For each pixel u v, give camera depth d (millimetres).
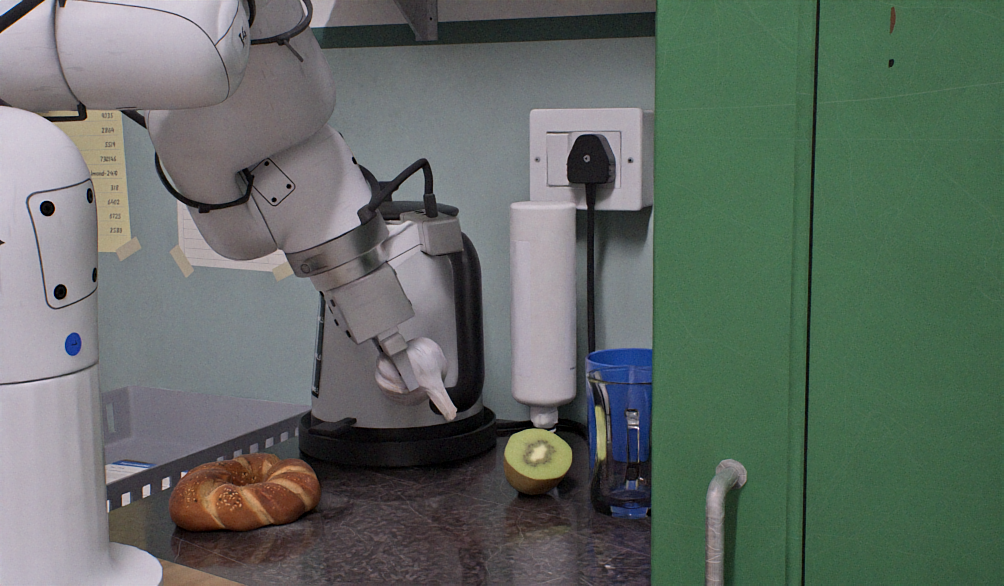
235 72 678
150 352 1429
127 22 647
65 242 500
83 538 521
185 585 738
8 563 500
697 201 649
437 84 1222
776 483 650
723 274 648
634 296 1162
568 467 974
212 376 1394
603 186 1115
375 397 1066
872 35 601
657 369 671
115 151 1410
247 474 956
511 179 1201
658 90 650
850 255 619
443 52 1215
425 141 1237
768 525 655
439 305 1077
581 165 1099
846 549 639
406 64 1234
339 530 904
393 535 892
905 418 618
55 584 511
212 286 1377
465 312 1017
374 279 908
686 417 667
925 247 603
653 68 1125
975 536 611
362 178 914
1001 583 609
